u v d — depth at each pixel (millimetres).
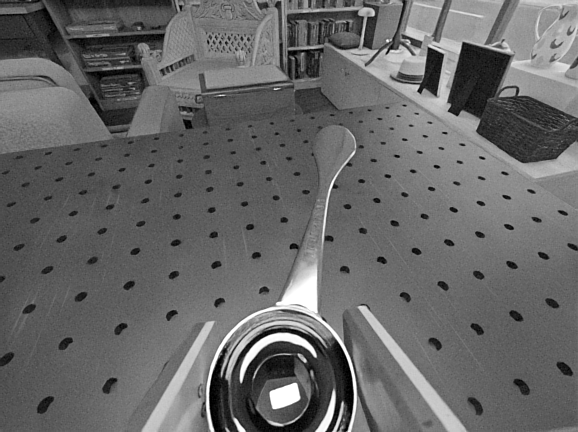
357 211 384
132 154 501
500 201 398
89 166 473
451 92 1337
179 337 257
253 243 342
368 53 2105
